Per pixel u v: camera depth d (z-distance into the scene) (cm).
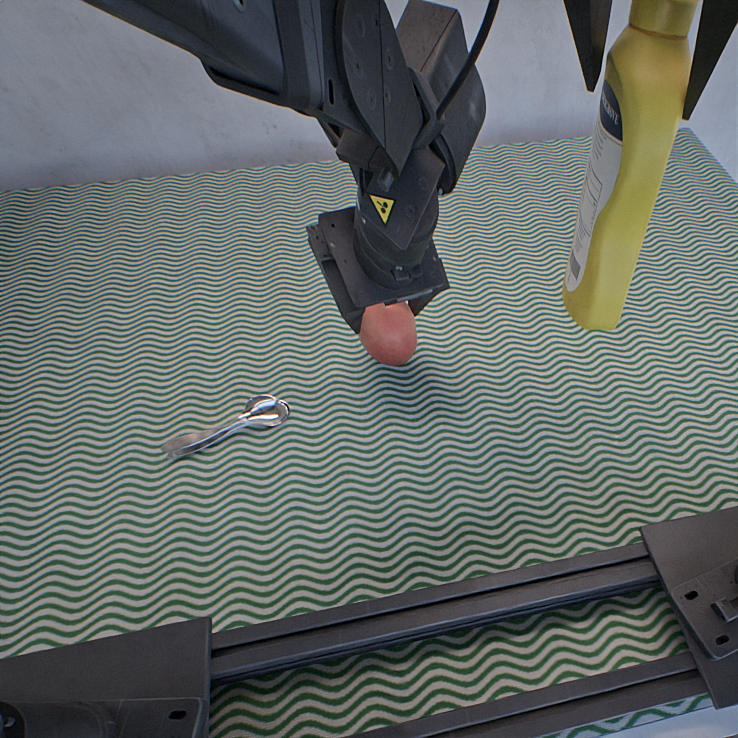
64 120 68.0
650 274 60.3
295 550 41.3
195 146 74.1
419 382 50.8
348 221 35.1
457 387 50.6
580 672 37.0
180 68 66.1
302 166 70.2
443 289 41.3
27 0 57.8
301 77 19.1
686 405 50.2
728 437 48.3
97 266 58.4
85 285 56.7
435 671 36.8
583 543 42.3
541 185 69.4
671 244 63.4
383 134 23.6
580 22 22.7
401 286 37.8
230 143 74.8
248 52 17.4
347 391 49.9
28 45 61.0
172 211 64.2
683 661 33.5
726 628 33.0
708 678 32.4
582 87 79.4
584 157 73.3
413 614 34.7
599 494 44.7
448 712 31.6
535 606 36.5
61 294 55.9
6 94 64.3
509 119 81.0
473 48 20.0
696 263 61.6
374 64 21.4
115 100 67.4
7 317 53.9
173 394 49.2
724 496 45.0
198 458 45.5
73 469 44.6
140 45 63.3
